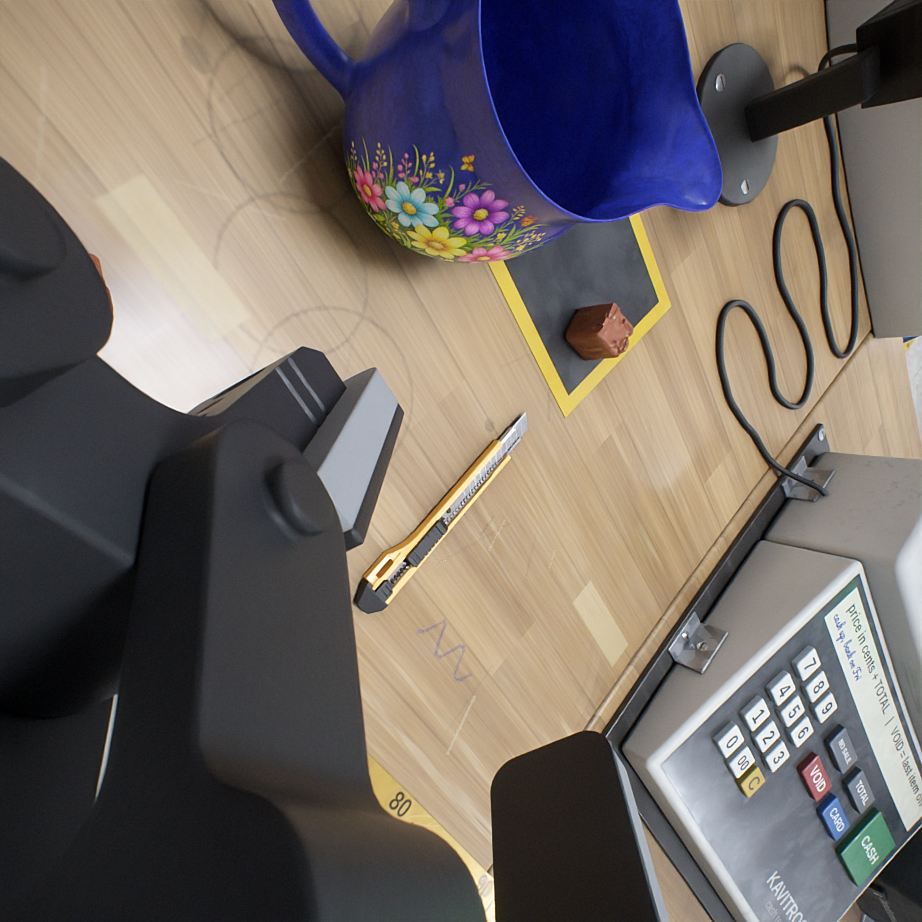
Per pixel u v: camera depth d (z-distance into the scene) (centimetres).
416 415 32.1
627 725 45.6
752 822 50.4
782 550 51.3
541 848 9.2
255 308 26.7
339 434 5.4
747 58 43.7
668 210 42.1
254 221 26.3
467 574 35.5
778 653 45.9
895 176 53.0
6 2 21.5
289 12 22.3
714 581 50.4
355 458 5.5
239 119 25.5
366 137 23.2
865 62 38.3
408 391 31.6
